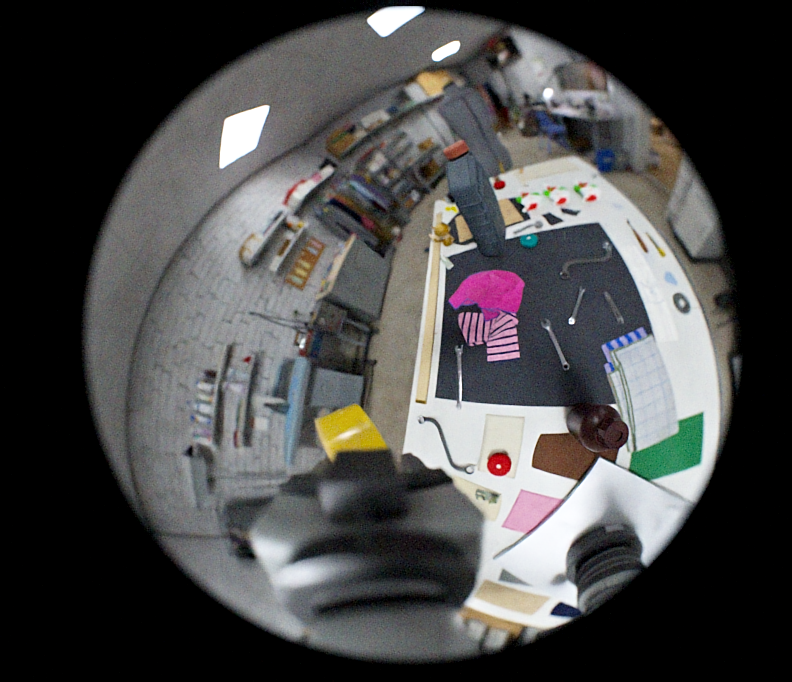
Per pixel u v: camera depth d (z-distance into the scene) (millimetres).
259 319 1385
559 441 226
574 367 258
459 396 412
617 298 209
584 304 270
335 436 112
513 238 451
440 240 624
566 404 245
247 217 1116
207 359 877
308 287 1897
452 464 348
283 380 1559
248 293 1274
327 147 1619
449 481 66
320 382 1518
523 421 295
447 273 592
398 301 2200
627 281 189
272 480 1117
